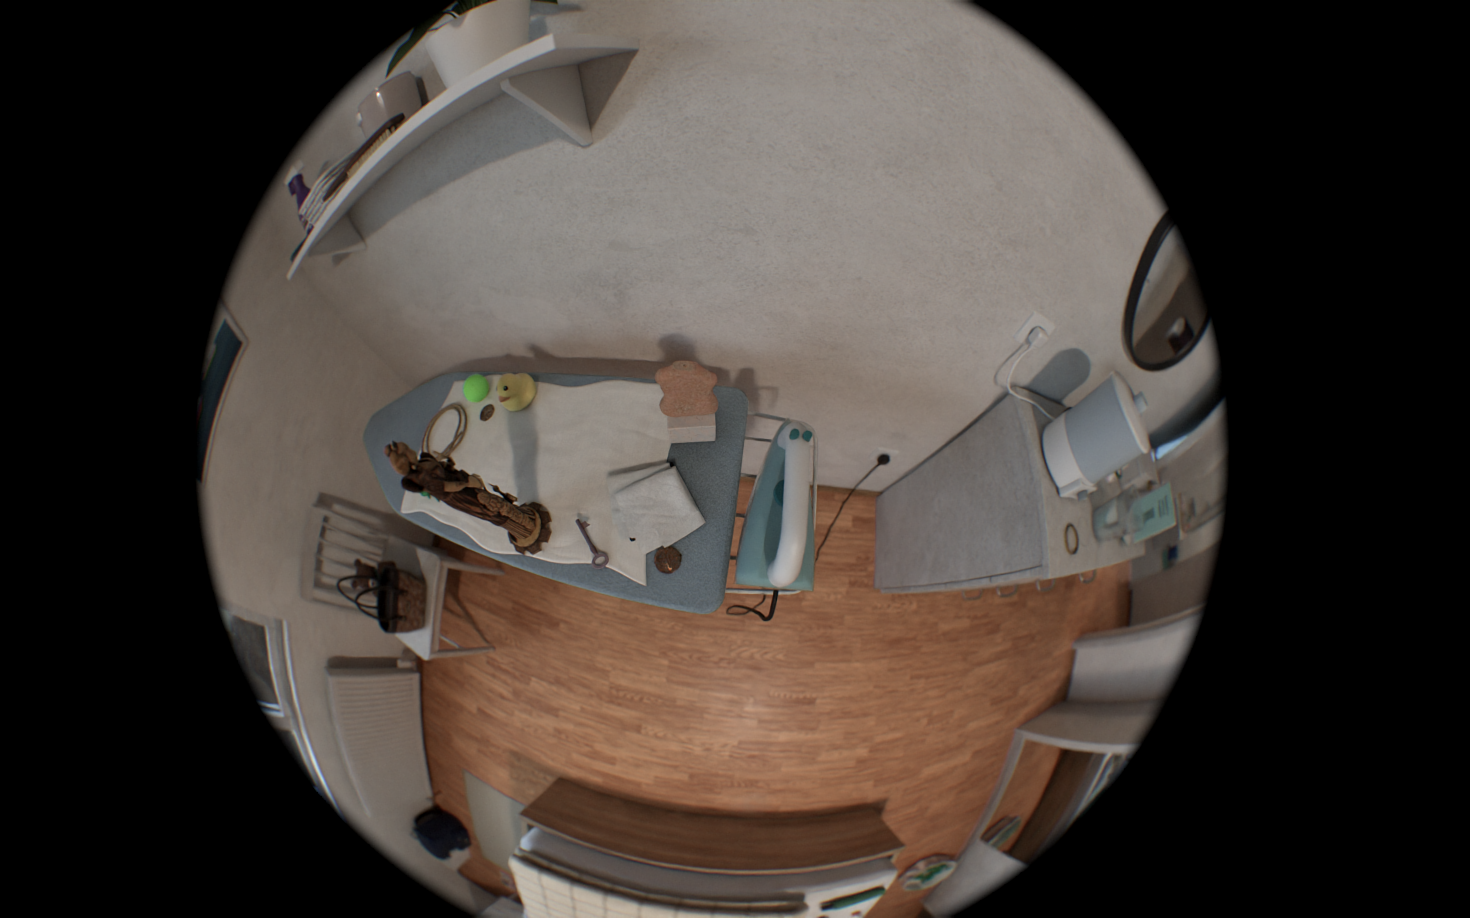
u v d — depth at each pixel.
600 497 0.485
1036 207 0.190
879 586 1.149
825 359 0.653
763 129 0.258
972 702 0.893
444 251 0.428
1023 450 0.499
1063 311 0.311
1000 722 0.787
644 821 0.671
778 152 0.286
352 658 0.536
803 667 1.084
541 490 0.490
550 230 0.424
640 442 0.521
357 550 0.734
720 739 0.963
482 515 0.330
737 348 0.672
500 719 0.938
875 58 0.120
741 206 0.375
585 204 0.381
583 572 0.438
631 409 0.547
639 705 1.028
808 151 0.276
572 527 0.465
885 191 0.297
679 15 0.102
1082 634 0.853
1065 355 0.390
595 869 0.331
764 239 0.422
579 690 1.044
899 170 0.260
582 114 0.228
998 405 0.599
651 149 0.298
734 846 0.557
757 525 0.415
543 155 0.288
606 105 0.228
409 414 0.573
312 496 0.505
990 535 0.581
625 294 0.564
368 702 0.471
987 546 0.584
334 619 0.508
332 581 0.554
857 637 1.119
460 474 0.279
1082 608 0.936
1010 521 0.516
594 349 0.733
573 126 0.227
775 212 0.375
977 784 0.615
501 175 0.305
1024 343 0.420
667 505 0.464
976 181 0.218
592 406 0.553
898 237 0.357
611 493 0.481
